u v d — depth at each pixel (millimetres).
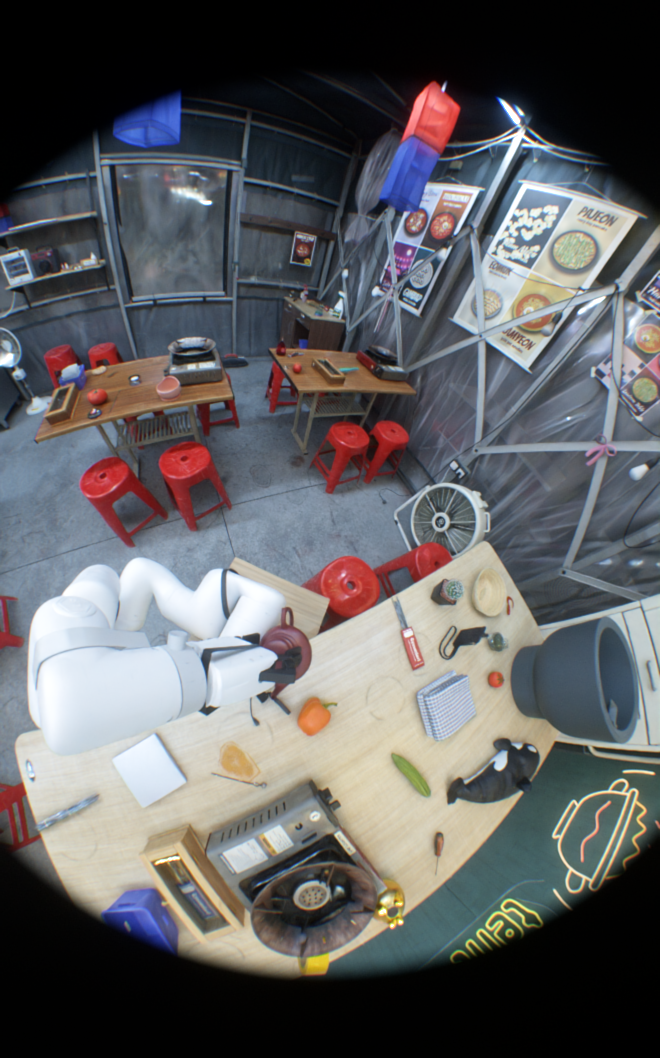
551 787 647
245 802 351
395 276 1357
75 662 108
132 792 282
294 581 1420
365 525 1773
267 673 241
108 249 993
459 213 783
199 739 406
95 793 252
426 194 841
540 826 486
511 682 643
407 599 730
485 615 769
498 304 935
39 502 1149
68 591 224
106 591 263
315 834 284
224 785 362
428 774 457
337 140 805
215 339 2334
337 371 1346
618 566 1137
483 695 608
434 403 2993
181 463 1117
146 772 319
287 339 2419
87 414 793
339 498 1844
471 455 1439
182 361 1021
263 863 235
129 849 205
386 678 587
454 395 2676
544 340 823
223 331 2291
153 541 1301
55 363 1301
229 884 191
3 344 917
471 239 805
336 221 1522
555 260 572
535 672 558
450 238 864
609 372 631
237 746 420
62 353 1294
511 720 573
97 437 1556
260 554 1453
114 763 304
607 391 1221
